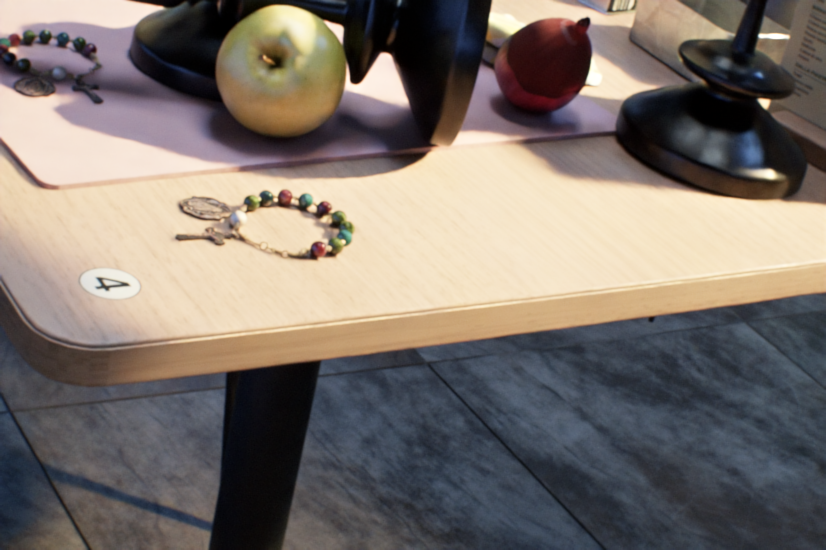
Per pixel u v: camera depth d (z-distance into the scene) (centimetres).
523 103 106.9
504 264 88.9
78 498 186.1
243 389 127.0
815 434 234.7
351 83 97.6
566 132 106.8
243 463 128.9
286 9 93.7
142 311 76.7
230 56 92.8
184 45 100.0
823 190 108.9
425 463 208.1
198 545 183.6
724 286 94.3
